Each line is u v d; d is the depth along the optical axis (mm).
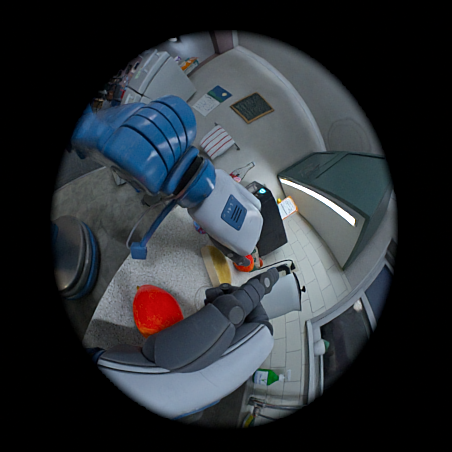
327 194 147
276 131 418
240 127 495
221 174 101
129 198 562
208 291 105
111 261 233
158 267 115
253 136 526
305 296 206
